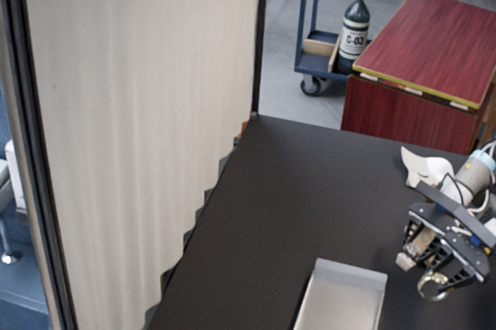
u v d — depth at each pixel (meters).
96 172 1.043
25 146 0.754
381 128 2.486
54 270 0.884
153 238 1.353
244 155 1.905
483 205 1.498
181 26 1.260
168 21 1.207
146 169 1.245
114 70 1.029
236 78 1.797
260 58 1.936
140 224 1.298
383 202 1.769
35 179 0.785
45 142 0.766
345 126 2.562
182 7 1.240
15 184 1.339
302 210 1.731
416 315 1.465
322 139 1.982
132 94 1.088
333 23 4.619
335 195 1.784
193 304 1.470
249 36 1.872
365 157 1.922
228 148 1.898
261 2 1.834
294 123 2.041
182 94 1.351
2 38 0.687
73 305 0.941
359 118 2.511
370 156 1.927
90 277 1.069
